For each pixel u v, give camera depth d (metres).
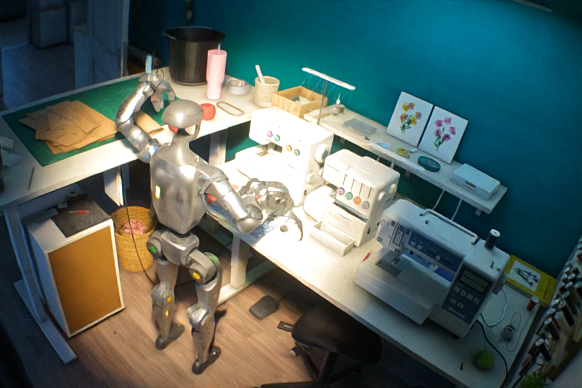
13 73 4.876
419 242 1.386
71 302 1.920
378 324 1.418
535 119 1.590
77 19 5.847
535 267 1.787
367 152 2.190
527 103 1.590
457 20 1.657
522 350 1.589
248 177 2.033
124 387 1.904
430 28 1.748
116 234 2.358
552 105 1.522
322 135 1.799
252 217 1.481
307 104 2.072
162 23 2.886
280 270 2.778
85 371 1.922
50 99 2.011
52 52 5.657
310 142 1.739
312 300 2.606
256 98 2.239
